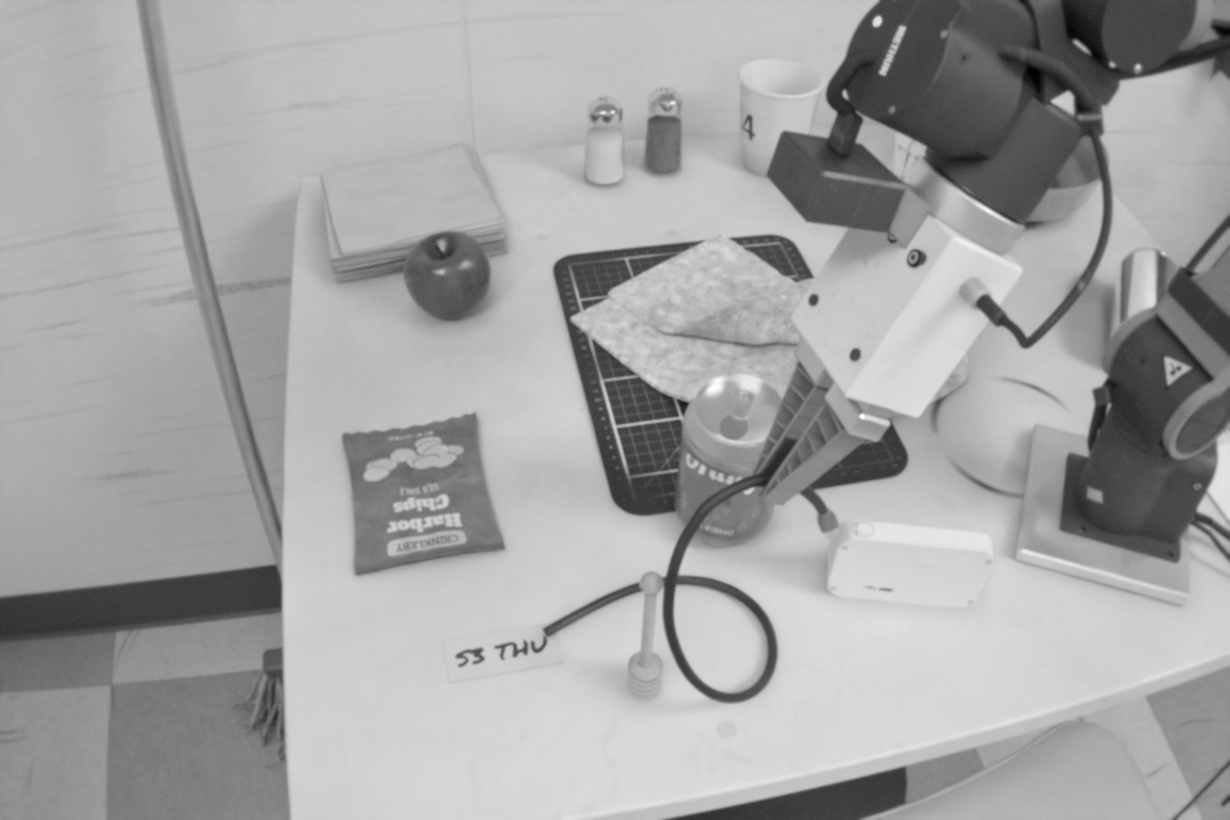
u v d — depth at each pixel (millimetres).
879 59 395
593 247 929
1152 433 628
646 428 771
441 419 774
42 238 1000
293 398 786
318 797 560
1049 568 688
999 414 796
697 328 816
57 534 1315
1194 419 588
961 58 371
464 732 596
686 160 1039
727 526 674
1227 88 1196
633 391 797
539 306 869
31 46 843
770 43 1049
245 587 1473
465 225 898
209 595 1469
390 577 672
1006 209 428
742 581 679
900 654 641
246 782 1316
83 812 1250
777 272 893
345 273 879
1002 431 783
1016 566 691
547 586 672
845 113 412
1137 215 1332
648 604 557
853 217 416
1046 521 704
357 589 664
